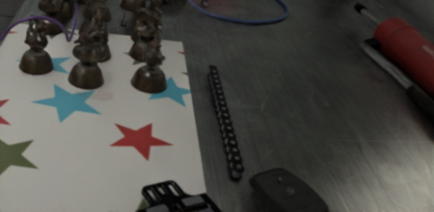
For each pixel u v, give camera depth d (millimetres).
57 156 463
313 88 602
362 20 828
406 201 420
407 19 848
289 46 713
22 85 578
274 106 560
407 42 634
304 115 545
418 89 575
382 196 426
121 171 447
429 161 473
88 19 696
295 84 609
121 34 723
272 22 795
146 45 640
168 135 500
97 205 408
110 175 442
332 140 503
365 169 461
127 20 773
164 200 398
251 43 716
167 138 495
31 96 557
